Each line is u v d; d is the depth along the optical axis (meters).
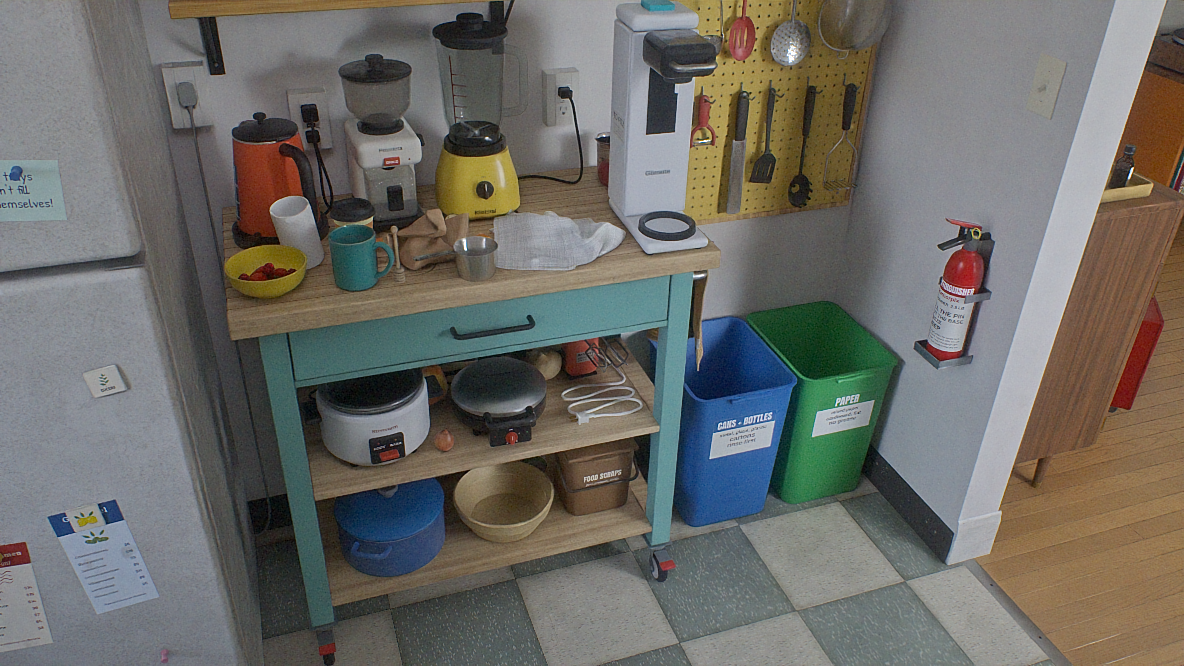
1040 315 2.060
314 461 1.971
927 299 2.328
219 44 1.843
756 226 2.502
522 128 2.145
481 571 2.359
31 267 1.224
